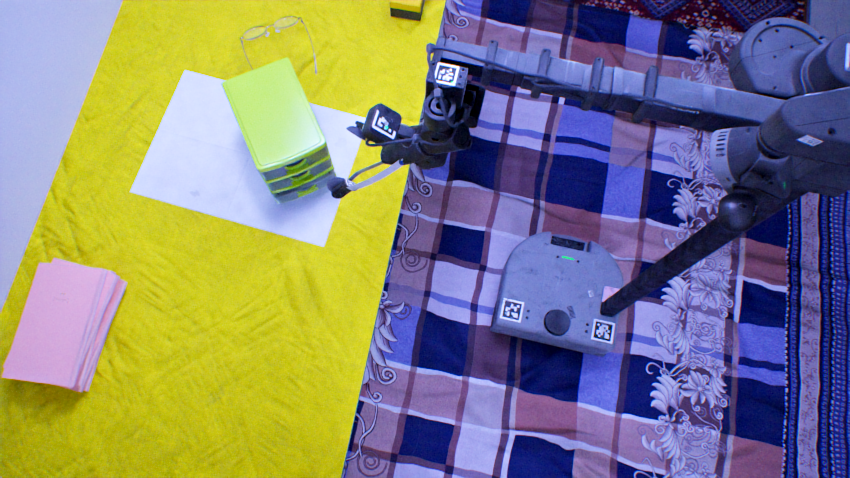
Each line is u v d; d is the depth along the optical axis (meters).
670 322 2.035
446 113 0.884
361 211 1.348
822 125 0.677
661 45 2.326
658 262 1.449
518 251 1.935
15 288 1.299
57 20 1.289
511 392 1.972
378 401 1.963
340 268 1.312
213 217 1.343
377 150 1.388
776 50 0.908
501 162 2.192
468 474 1.904
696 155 2.201
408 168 1.376
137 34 1.470
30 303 1.232
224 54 1.455
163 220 1.341
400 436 1.935
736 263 2.090
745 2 2.379
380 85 1.433
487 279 2.075
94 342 1.233
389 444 1.928
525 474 1.904
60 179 1.367
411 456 1.918
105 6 1.437
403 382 1.980
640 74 0.895
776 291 2.064
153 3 1.494
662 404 1.963
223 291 1.298
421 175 2.179
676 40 2.330
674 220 2.133
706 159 2.197
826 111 0.681
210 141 1.393
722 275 2.079
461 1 2.377
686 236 2.117
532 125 2.233
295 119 1.213
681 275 2.079
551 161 2.194
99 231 1.334
